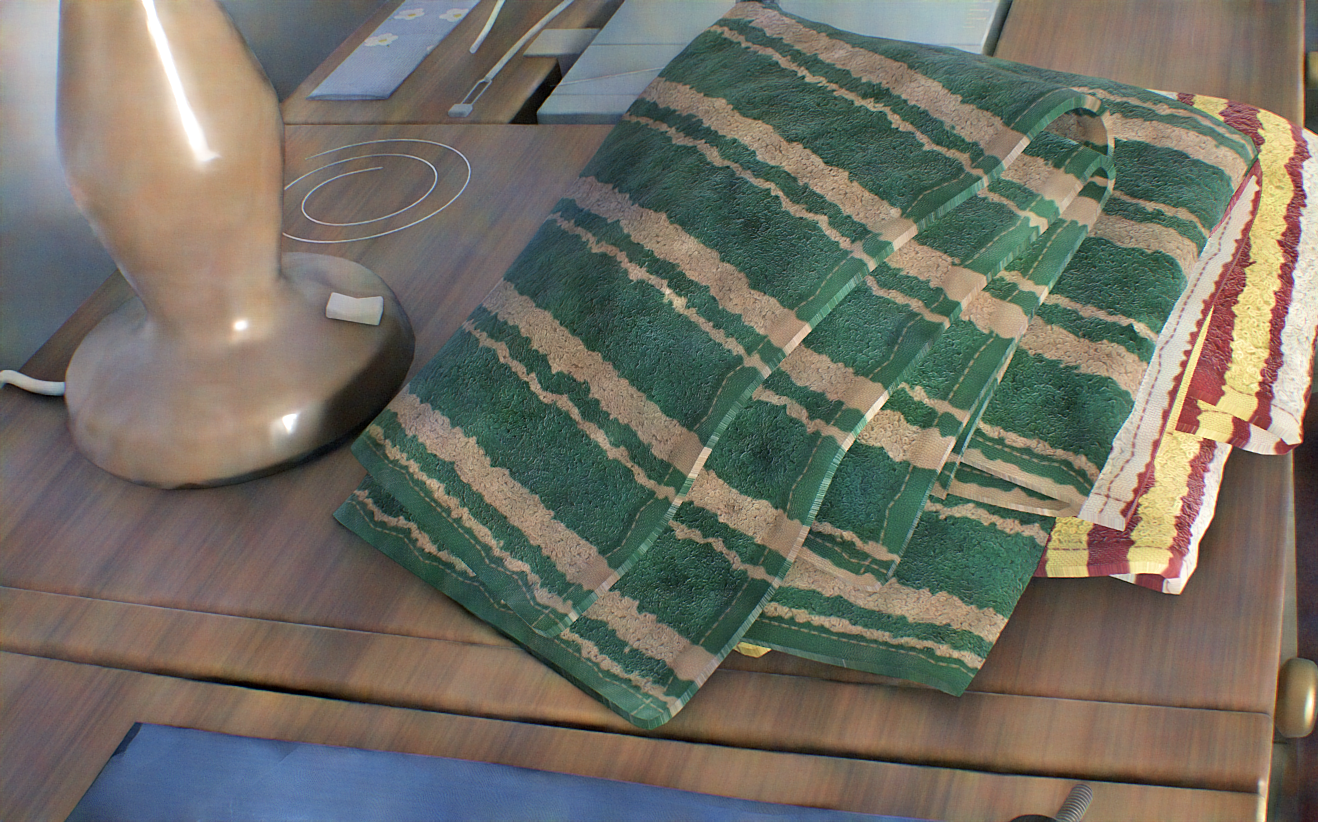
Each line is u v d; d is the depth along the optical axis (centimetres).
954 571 50.9
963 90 56.4
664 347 54.4
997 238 53.5
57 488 63.4
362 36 94.3
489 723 50.9
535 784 48.2
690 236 56.2
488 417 56.8
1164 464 53.9
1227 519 53.7
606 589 53.1
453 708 52.0
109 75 57.5
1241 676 48.3
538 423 55.9
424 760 49.5
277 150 61.3
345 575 57.2
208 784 49.7
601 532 53.8
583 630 52.6
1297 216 59.6
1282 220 59.5
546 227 60.8
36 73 83.3
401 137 83.3
